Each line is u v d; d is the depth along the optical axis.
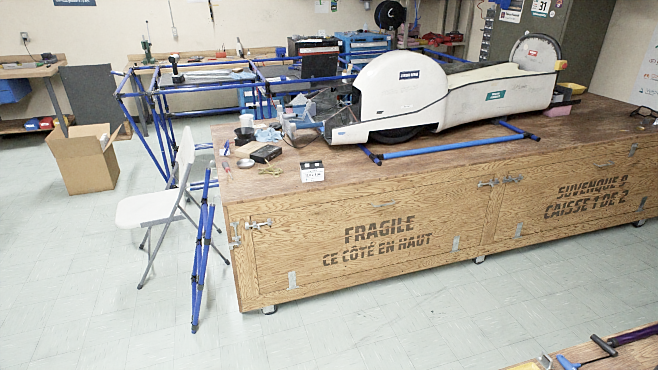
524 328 2.166
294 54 5.062
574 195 2.537
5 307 2.366
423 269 2.601
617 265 2.622
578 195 2.549
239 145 2.401
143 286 2.498
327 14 5.433
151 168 4.040
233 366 1.976
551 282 2.483
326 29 5.518
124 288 2.485
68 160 3.415
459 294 2.396
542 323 2.196
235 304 2.346
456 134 2.537
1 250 2.858
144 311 2.311
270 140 2.481
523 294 2.392
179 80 3.464
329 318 2.240
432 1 5.806
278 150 2.255
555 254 2.727
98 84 4.502
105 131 3.841
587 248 2.783
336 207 2.011
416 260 2.366
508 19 3.953
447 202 2.231
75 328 2.212
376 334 2.137
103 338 2.147
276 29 5.318
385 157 2.186
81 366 1.998
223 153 2.309
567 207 2.570
